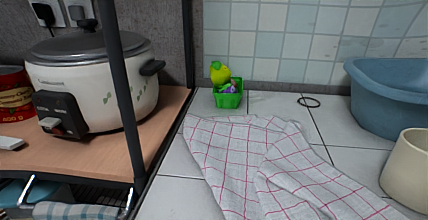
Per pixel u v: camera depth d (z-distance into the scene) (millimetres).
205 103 617
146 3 634
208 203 340
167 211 327
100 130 467
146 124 525
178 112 575
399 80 584
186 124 492
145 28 668
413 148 304
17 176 428
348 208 312
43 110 423
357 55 626
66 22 689
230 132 483
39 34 720
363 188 357
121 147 453
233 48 662
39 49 419
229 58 678
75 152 438
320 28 606
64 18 679
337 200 323
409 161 311
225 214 308
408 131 341
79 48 411
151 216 320
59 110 412
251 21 621
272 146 434
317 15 592
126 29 677
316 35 616
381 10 567
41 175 419
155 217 319
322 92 692
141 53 465
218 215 322
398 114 432
